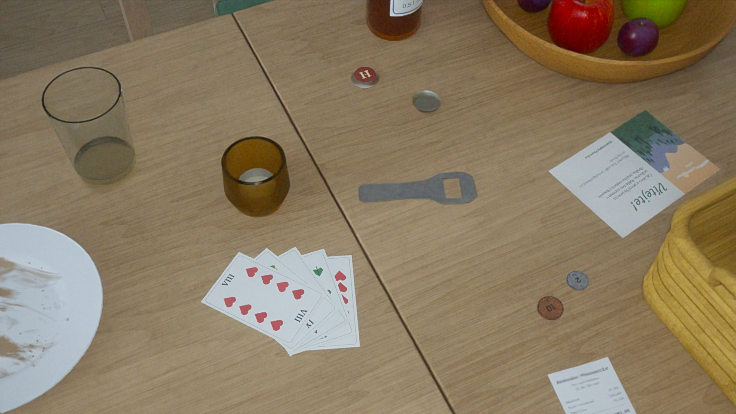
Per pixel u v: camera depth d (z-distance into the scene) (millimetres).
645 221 868
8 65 2062
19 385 739
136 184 892
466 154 920
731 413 746
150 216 868
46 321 788
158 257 838
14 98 965
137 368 767
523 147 927
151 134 934
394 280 825
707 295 722
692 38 1015
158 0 2207
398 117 952
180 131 937
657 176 903
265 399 751
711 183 899
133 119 947
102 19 2162
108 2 2201
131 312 802
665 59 913
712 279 688
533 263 838
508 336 789
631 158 918
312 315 795
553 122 949
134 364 770
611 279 827
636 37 970
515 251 846
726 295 694
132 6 1346
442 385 760
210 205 877
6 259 822
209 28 1037
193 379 761
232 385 758
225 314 801
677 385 761
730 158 920
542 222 867
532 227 863
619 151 923
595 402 750
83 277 803
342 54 1011
